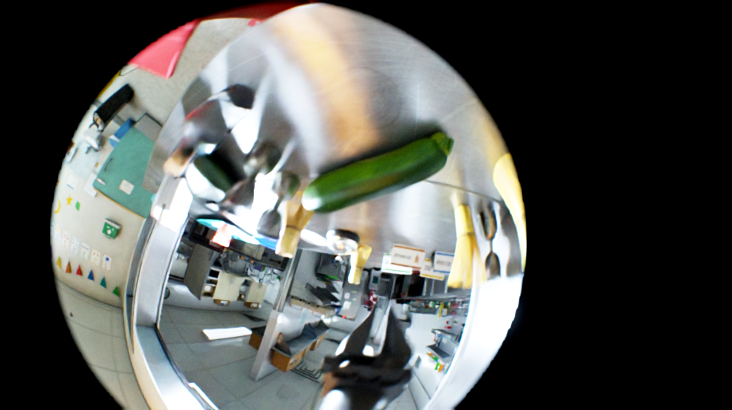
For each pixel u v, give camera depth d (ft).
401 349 0.243
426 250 0.853
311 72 0.211
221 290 10.776
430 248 0.798
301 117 0.371
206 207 1.682
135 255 3.629
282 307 5.452
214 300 11.111
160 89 1.667
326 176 0.512
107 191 2.228
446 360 1.889
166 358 1.286
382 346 0.368
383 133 0.314
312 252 7.147
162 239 2.081
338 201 0.504
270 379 4.894
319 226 1.192
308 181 0.696
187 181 1.065
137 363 1.229
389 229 0.829
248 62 0.194
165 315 6.350
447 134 0.174
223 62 0.184
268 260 6.720
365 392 0.199
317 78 0.226
